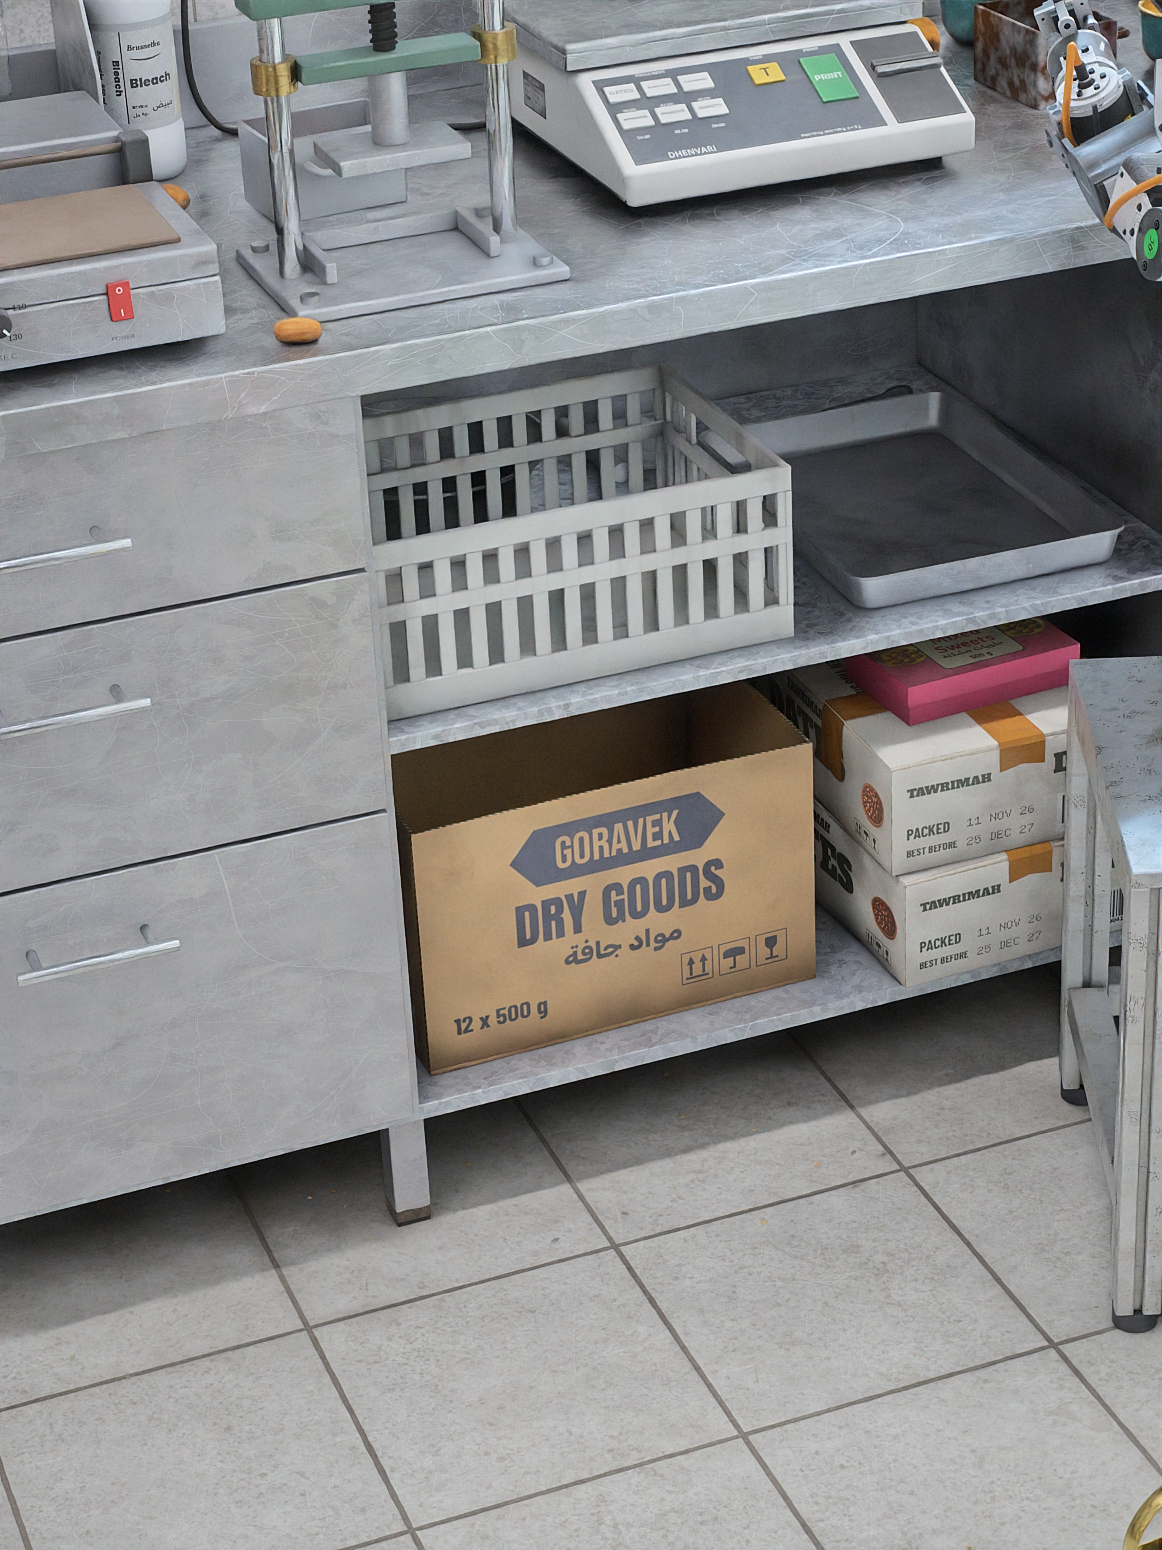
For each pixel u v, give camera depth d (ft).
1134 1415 9.167
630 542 9.499
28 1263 10.058
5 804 8.869
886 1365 9.417
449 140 8.957
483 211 9.413
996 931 10.369
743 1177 10.285
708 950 10.206
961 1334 9.528
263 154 9.525
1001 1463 9.012
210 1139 9.573
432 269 9.028
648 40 9.646
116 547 8.509
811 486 10.862
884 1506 8.877
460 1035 9.984
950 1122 10.503
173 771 9.012
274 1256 10.030
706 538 10.305
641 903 10.033
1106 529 10.119
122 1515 8.993
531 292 8.939
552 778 10.880
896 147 9.630
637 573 9.552
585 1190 10.263
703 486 9.504
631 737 10.931
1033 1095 10.618
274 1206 10.262
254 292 9.049
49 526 8.572
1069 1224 9.982
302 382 8.582
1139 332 10.253
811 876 10.236
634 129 9.471
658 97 9.570
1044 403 10.970
